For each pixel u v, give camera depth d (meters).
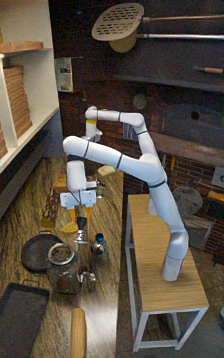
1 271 1.058
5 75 1.006
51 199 1.439
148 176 0.834
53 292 0.970
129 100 1.849
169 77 1.348
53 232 1.291
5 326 0.829
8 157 1.032
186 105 1.583
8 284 0.951
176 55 1.256
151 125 1.849
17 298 0.937
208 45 1.131
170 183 2.033
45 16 1.401
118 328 1.595
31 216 1.408
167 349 1.449
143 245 1.373
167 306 1.031
